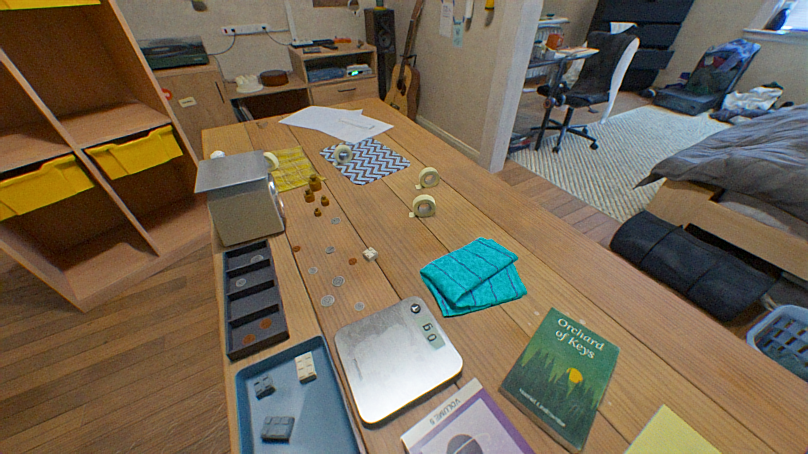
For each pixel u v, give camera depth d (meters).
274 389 0.424
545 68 3.796
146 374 1.153
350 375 0.426
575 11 3.734
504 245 0.649
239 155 0.651
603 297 0.544
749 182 1.229
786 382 0.431
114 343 1.250
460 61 2.115
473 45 1.960
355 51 2.334
